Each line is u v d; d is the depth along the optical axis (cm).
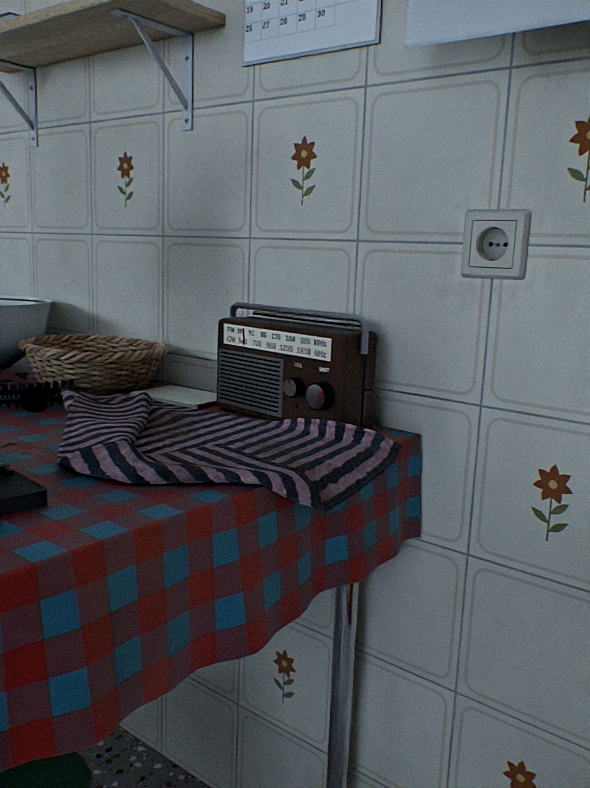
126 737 149.2
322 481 78.8
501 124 86.3
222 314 118.9
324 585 83.5
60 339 129.5
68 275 143.9
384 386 101.1
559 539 88.3
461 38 76.2
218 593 68.9
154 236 126.7
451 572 98.2
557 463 87.2
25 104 145.6
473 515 95.1
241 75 110.0
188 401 108.8
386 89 95.1
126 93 126.6
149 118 123.8
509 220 89.9
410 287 96.6
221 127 113.9
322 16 99.0
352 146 99.5
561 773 91.9
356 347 90.4
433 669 102.0
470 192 89.8
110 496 68.6
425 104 92.0
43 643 54.2
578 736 89.9
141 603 61.6
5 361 132.7
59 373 113.7
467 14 75.5
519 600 92.5
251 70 108.7
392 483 91.9
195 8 105.8
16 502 63.3
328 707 115.2
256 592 71.9
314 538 80.9
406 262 96.5
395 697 106.7
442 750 102.8
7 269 157.4
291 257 108.5
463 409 94.1
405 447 94.5
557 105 82.0
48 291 148.9
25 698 53.7
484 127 87.6
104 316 138.4
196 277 121.5
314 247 105.6
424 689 103.4
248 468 76.1
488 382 91.4
